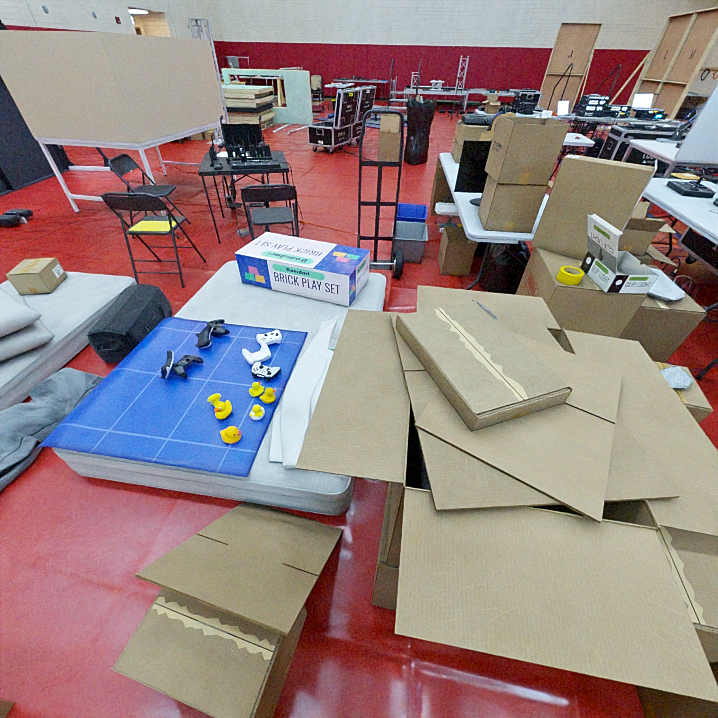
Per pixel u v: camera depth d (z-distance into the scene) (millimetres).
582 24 10465
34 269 2432
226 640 955
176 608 1008
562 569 569
